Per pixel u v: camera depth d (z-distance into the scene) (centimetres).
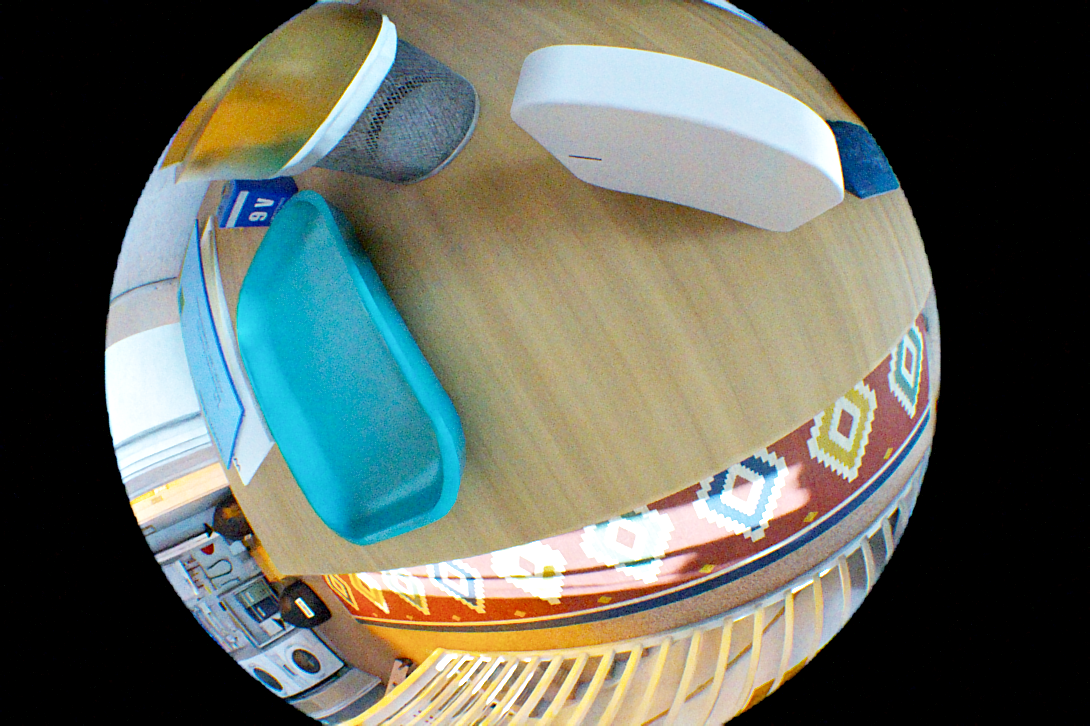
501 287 12.3
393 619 157.2
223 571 219.0
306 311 15.7
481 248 12.3
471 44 10.8
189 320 24.0
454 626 136.9
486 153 11.6
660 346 10.7
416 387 11.6
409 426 14.2
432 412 11.5
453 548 15.4
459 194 12.3
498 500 13.8
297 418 17.2
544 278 11.7
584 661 104.8
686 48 7.9
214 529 160.7
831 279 8.0
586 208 10.8
